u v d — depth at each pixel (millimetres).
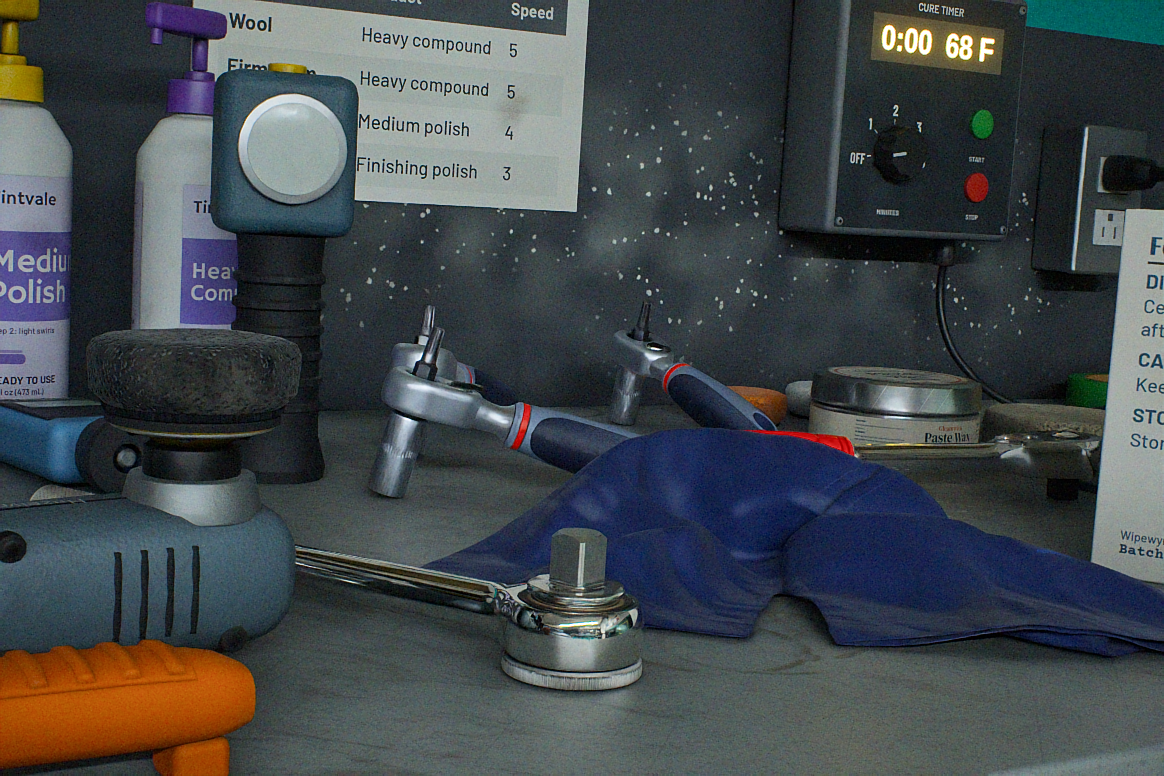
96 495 472
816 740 446
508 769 410
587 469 642
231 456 473
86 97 919
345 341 1017
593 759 421
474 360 1063
